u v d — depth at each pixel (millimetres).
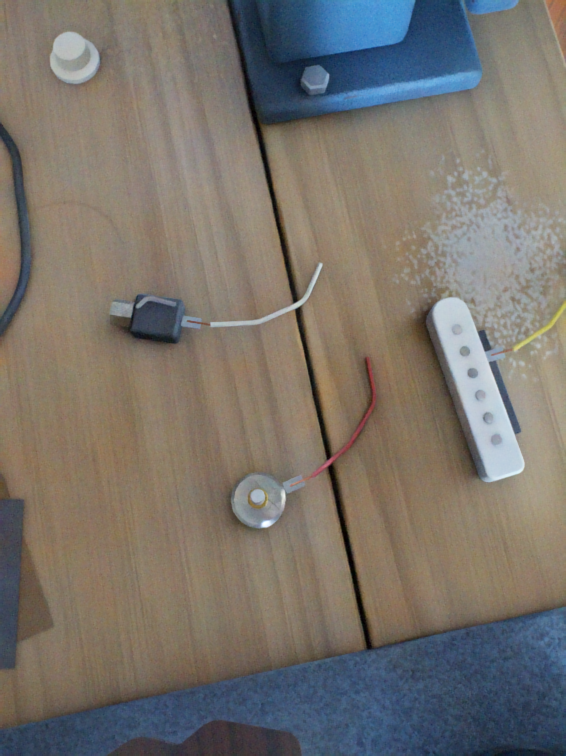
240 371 349
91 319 354
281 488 327
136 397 346
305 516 335
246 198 369
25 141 375
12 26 389
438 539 333
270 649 322
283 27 341
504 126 379
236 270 361
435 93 378
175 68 385
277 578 329
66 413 344
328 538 333
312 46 358
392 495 337
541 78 386
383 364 351
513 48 389
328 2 331
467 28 376
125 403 345
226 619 325
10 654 319
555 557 332
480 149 376
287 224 366
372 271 361
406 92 372
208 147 375
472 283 360
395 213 368
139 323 341
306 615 325
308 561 330
